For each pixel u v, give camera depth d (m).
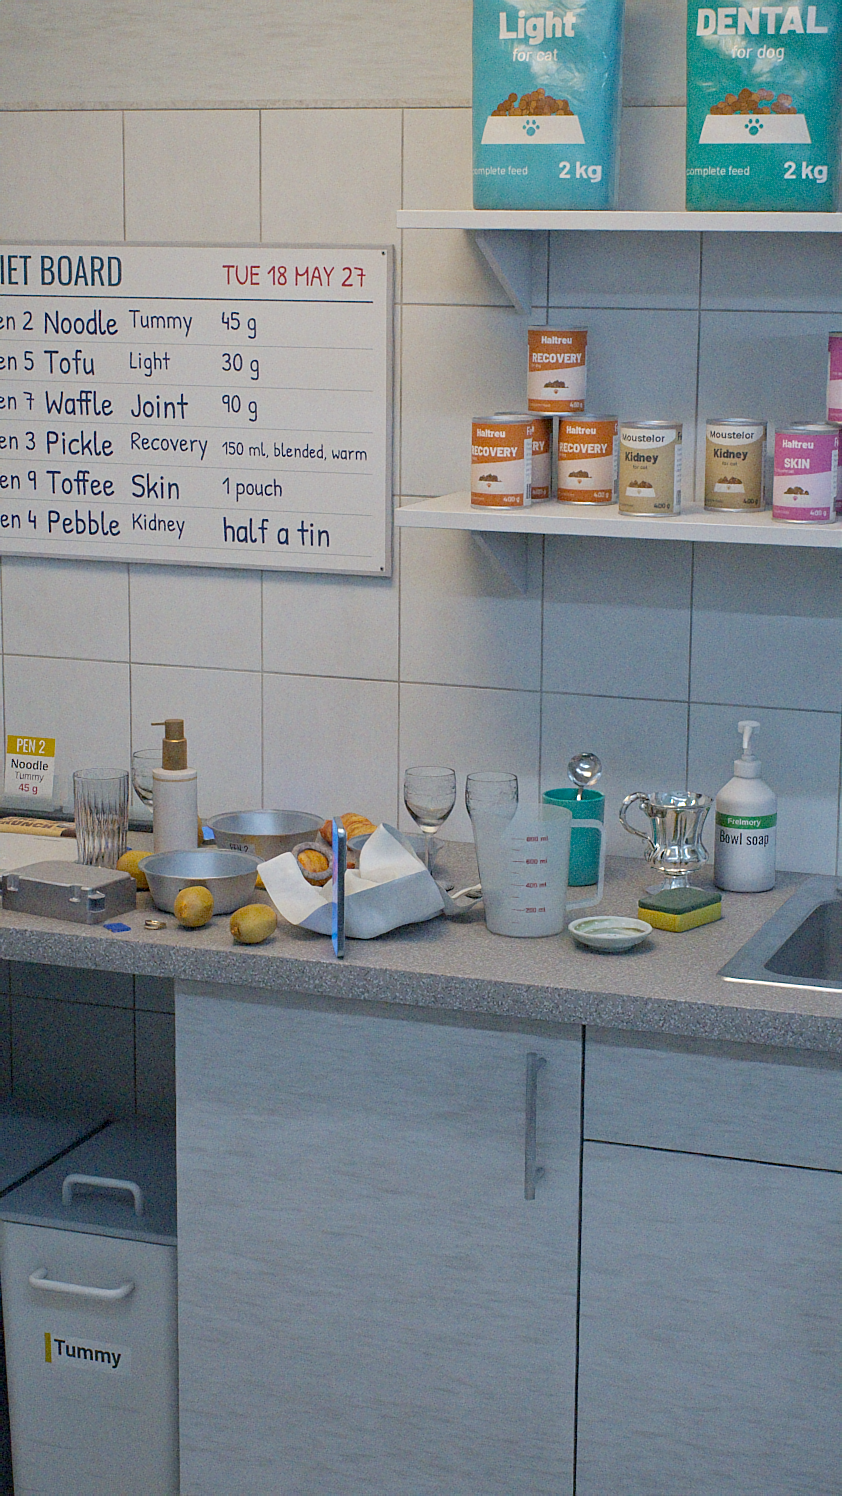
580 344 3.360
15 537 3.776
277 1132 3.146
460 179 3.475
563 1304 3.057
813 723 3.440
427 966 3.023
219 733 3.735
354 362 3.554
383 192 3.515
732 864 3.360
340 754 3.677
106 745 3.800
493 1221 3.070
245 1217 3.181
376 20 3.478
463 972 3.000
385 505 3.575
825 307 3.342
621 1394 3.052
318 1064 3.112
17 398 3.736
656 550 3.472
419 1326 3.126
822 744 3.441
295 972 3.056
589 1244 3.033
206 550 3.677
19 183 3.694
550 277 3.457
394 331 3.543
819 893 3.356
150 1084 3.872
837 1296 2.941
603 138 3.236
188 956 3.101
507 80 3.260
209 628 3.712
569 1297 3.053
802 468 3.171
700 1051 2.946
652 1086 2.973
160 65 3.593
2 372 3.737
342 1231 3.140
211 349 3.622
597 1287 3.039
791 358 3.367
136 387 3.670
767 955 3.071
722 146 3.177
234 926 3.099
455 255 3.496
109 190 3.649
